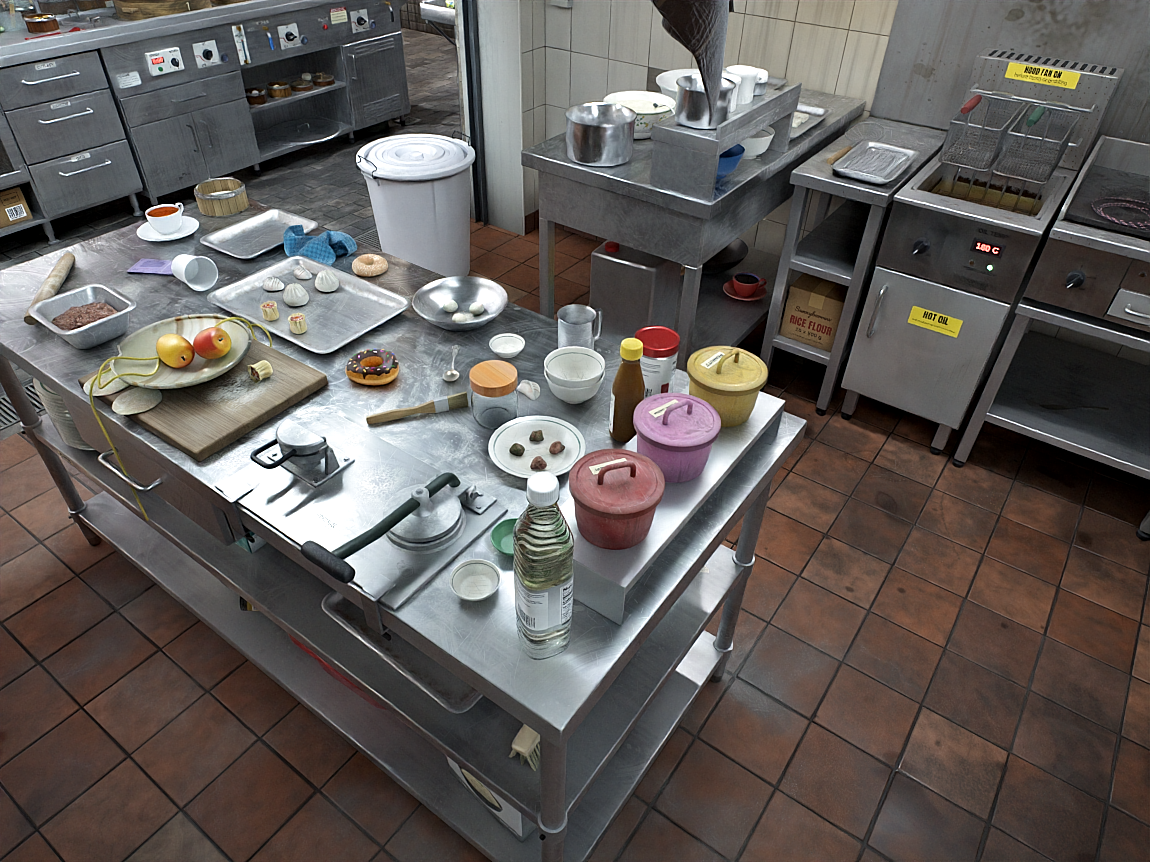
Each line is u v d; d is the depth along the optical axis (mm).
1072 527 2407
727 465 1221
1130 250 1973
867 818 1701
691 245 2189
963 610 2149
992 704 1924
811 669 1993
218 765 1767
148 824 1664
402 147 3331
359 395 1488
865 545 2333
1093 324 2135
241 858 1614
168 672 1953
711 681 1960
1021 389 2561
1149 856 1650
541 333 1673
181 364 1480
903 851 1649
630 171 2230
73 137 3610
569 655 1043
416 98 5735
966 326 2335
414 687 1427
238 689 1919
